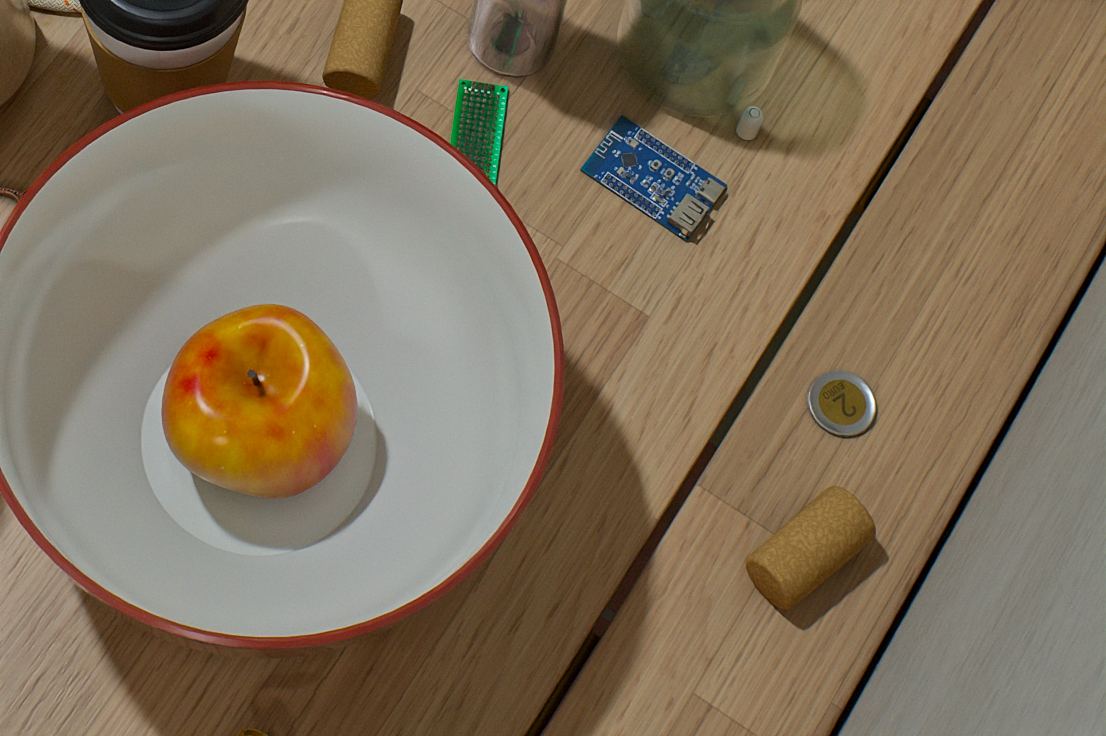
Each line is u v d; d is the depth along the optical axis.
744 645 0.869
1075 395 0.780
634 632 0.870
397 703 0.855
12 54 0.939
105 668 0.858
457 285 0.883
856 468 0.902
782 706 0.859
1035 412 0.864
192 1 0.871
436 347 0.888
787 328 1.138
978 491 0.892
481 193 0.847
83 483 0.861
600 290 0.934
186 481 0.883
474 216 0.858
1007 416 0.916
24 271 0.851
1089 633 0.510
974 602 0.718
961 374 0.922
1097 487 0.619
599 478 0.897
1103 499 0.598
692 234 0.947
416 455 0.878
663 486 0.897
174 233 0.901
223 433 0.835
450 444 0.871
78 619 0.866
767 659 0.867
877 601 0.878
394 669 0.861
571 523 0.889
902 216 0.953
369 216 0.897
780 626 0.873
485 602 0.874
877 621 0.875
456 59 0.982
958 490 0.899
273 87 0.860
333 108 0.864
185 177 0.892
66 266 0.878
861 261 0.943
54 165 0.842
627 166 0.958
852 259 0.944
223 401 0.840
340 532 0.873
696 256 0.942
